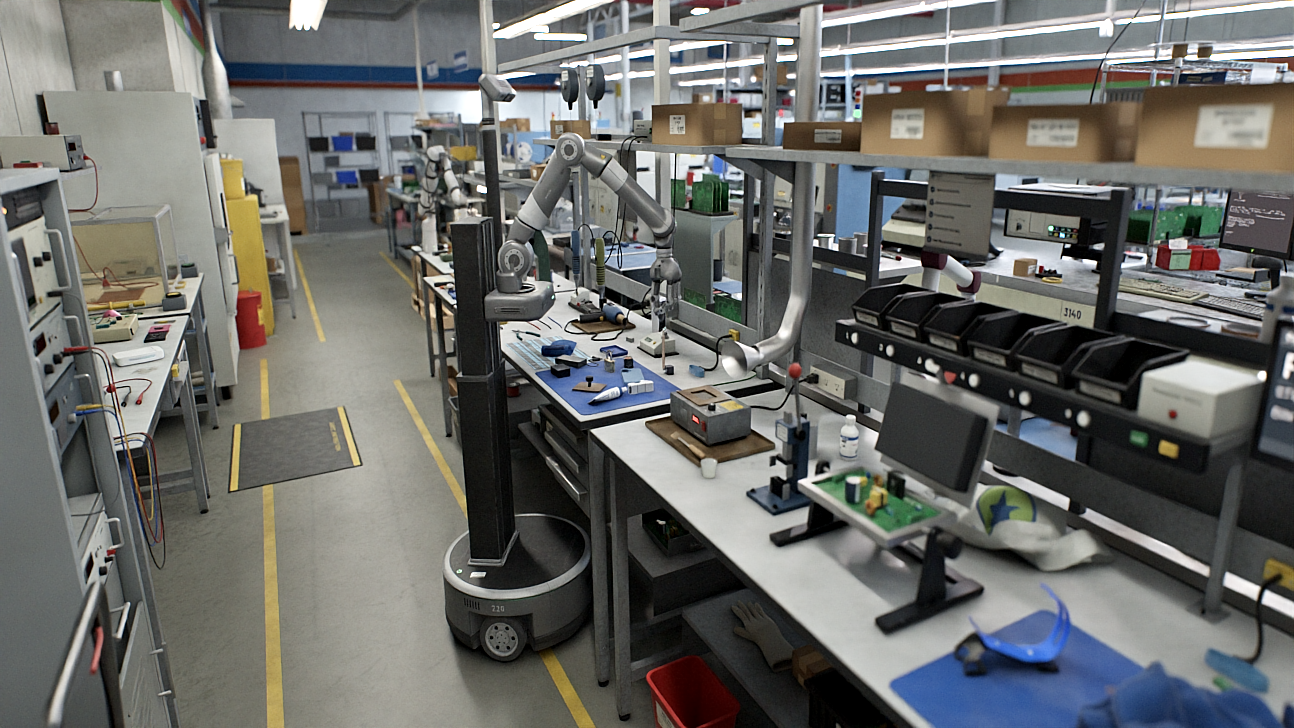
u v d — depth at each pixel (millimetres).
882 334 1848
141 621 2187
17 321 1524
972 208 1807
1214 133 1130
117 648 2253
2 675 1640
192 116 5018
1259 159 1080
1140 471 1634
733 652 2334
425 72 24188
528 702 2603
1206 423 1235
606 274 3938
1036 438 2194
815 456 2082
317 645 2897
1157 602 1451
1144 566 1567
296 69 22453
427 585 3269
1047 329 1595
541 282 2861
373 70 23453
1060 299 3916
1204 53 4528
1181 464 1245
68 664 1239
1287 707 1017
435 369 5964
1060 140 1371
